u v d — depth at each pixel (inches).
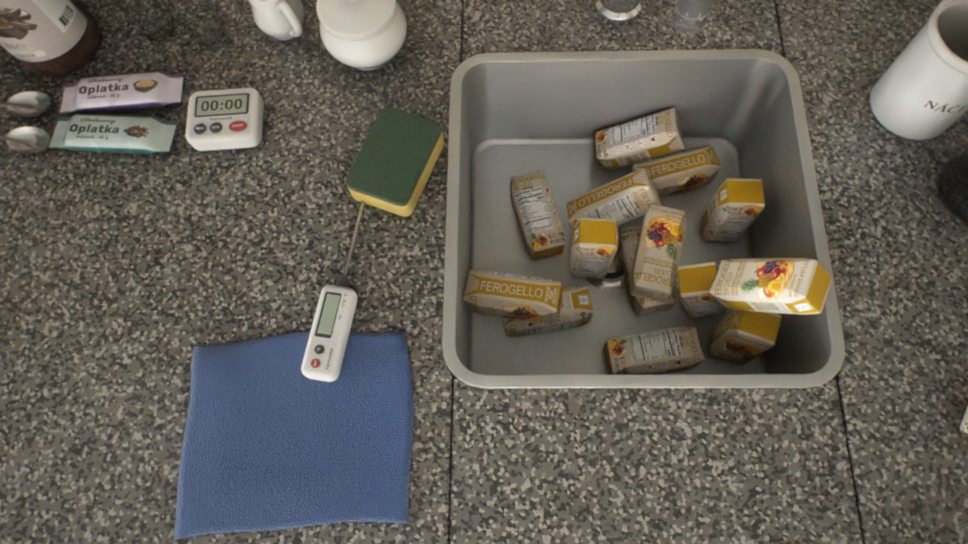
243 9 28.78
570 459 22.29
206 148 26.18
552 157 33.05
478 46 27.83
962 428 22.05
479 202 32.35
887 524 21.37
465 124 29.30
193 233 25.37
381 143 24.99
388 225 25.27
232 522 21.81
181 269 24.90
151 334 24.11
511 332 29.19
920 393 22.69
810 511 21.56
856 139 25.93
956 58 21.83
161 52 28.15
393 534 21.67
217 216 25.58
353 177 24.55
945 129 25.38
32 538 21.93
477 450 22.47
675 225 28.15
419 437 22.66
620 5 27.26
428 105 26.95
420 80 27.35
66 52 26.91
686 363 28.05
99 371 23.71
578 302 28.66
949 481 21.74
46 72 27.46
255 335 23.99
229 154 26.46
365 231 25.21
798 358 26.00
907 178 25.33
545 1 28.49
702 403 22.78
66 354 23.95
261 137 26.38
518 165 32.95
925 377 22.86
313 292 24.47
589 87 29.18
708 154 30.85
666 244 27.89
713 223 29.59
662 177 30.51
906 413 22.49
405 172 24.56
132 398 23.36
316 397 23.11
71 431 23.04
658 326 30.10
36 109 27.29
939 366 22.97
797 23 27.78
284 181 26.00
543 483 22.06
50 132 27.01
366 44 25.44
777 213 28.00
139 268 24.96
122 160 26.50
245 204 25.72
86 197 26.00
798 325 25.98
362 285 24.51
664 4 28.28
